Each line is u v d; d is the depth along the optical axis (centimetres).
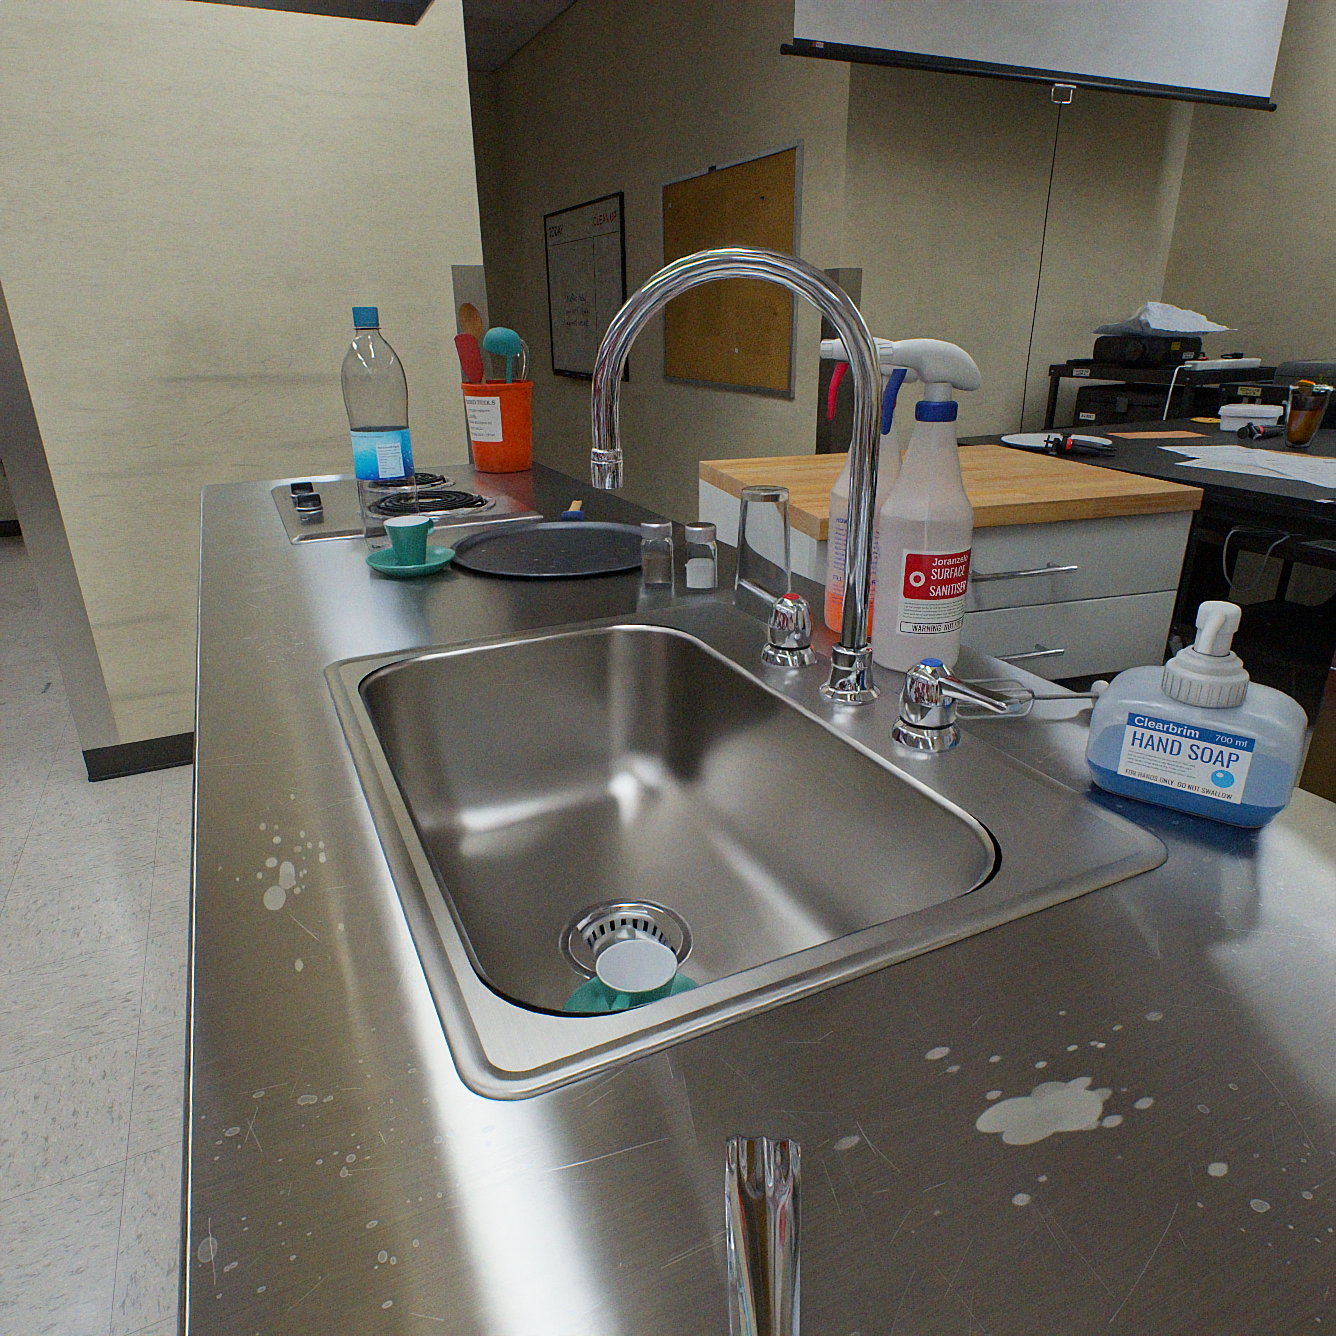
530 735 100.0
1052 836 59.6
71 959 189.5
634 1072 41.7
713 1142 38.1
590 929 81.8
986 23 262.6
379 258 250.8
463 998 46.2
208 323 238.6
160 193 225.3
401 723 92.1
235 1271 33.2
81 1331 119.6
